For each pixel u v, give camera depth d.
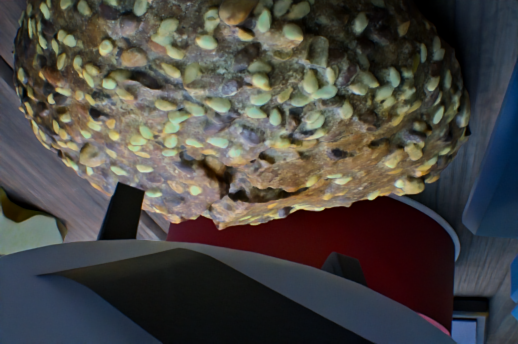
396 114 0.111
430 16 0.121
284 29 0.092
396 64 0.105
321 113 0.104
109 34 0.096
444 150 0.129
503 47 0.124
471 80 0.137
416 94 0.110
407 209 0.198
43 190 0.256
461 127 0.129
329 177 0.125
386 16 0.101
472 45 0.126
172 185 0.121
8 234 0.271
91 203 0.259
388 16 0.102
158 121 0.106
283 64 0.097
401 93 0.107
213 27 0.092
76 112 0.115
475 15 0.118
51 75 0.110
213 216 0.140
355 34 0.098
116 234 0.067
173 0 0.090
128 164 0.122
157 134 0.109
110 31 0.095
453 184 0.185
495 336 0.351
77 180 0.238
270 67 0.097
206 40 0.093
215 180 0.116
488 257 0.235
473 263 0.244
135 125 0.108
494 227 0.060
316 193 0.134
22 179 0.248
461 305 0.285
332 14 0.096
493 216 0.058
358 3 0.098
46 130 0.129
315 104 0.103
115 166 0.124
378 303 0.050
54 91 0.115
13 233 0.273
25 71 0.122
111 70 0.101
